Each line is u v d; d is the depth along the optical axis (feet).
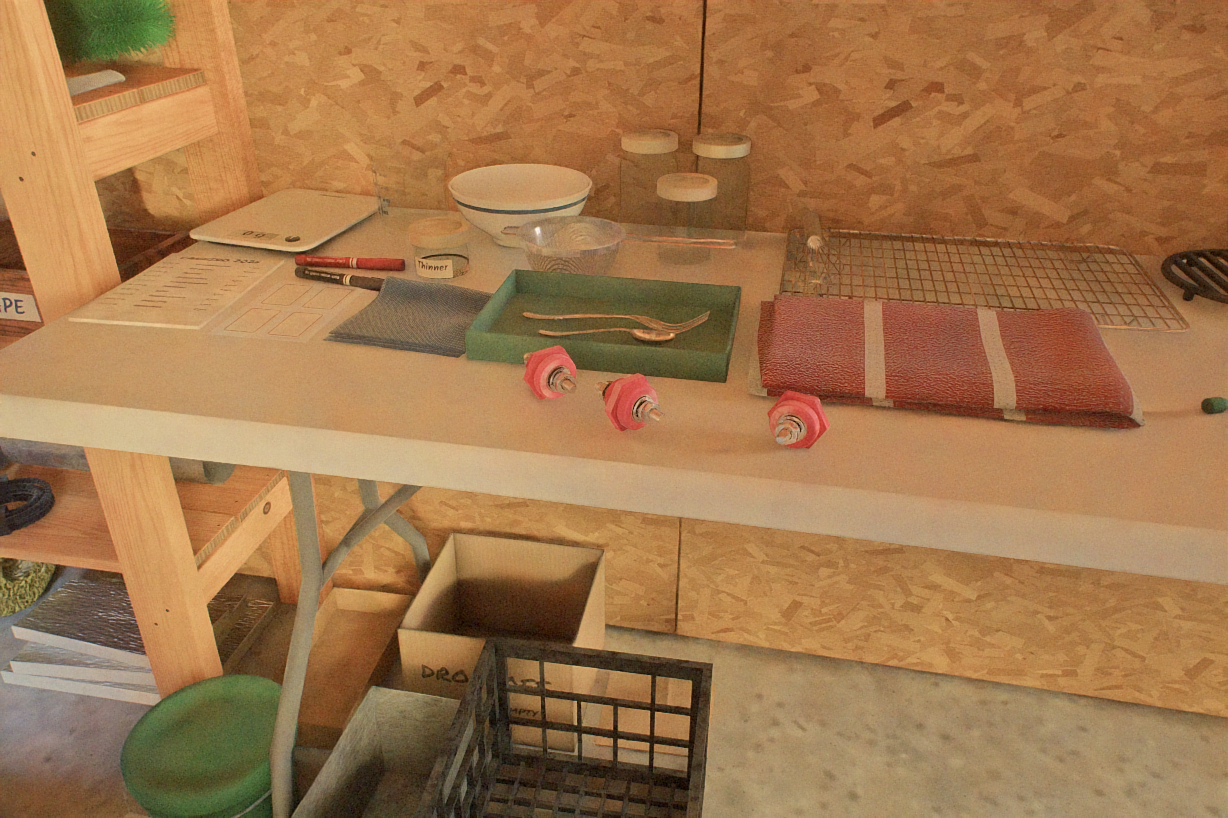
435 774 3.650
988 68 3.710
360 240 4.020
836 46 3.779
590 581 5.169
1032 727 4.871
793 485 2.408
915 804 4.462
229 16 4.168
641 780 4.537
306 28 4.175
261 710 4.183
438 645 4.522
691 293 3.352
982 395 2.701
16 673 5.081
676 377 2.904
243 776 3.857
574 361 2.943
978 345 2.970
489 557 5.223
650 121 4.060
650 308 3.361
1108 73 3.639
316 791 3.912
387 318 3.258
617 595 5.341
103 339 3.142
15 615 5.595
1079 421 2.643
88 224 3.472
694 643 5.379
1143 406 2.764
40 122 3.278
